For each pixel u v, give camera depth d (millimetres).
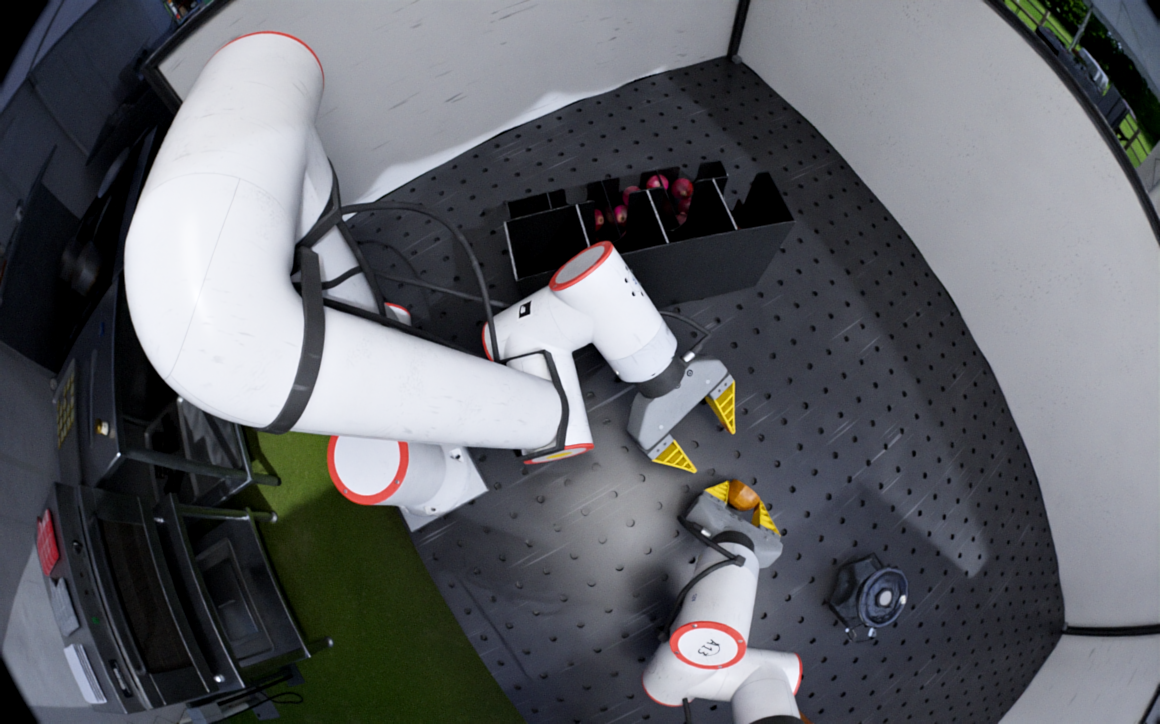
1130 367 340
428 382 292
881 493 699
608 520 702
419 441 319
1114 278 337
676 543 690
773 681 420
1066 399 544
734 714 406
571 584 675
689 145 898
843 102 791
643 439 554
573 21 719
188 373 150
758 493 708
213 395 164
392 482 497
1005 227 570
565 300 476
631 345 492
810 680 612
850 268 817
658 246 584
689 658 419
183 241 133
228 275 153
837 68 740
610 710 612
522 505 709
